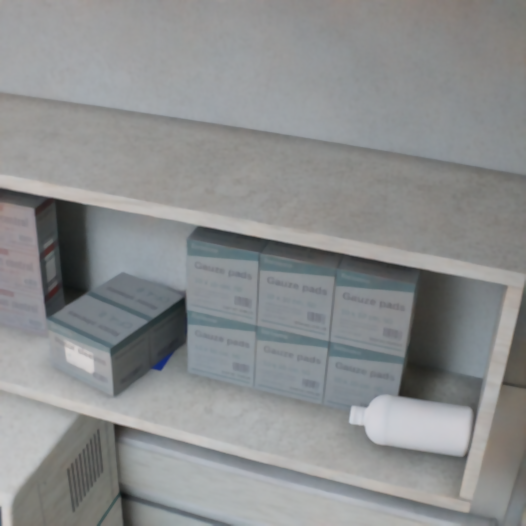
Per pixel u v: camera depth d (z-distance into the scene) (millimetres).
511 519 1476
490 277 945
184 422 1233
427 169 1170
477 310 1299
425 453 1195
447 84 1147
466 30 1104
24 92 1374
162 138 1227
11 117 1284
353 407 1203
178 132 1250
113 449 1622
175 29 1236
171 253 1434
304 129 1248
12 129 1241
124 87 1310
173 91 1287
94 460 1544
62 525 1460
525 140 1149
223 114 1279
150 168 1132
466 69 1129
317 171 1146
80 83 1332
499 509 1467
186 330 1436
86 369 1282
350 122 1220
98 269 1502
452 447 1156
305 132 1250
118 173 1115
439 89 1154
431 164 1186
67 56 1316
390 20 1130
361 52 1165
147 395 1283
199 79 1263
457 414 1161
